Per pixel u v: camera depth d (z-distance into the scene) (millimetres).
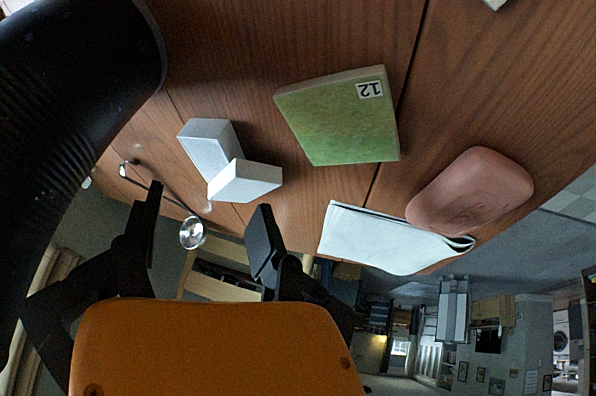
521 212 156
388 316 4943
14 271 51
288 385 58
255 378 56
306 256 651
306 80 116
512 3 52
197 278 645
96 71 73
